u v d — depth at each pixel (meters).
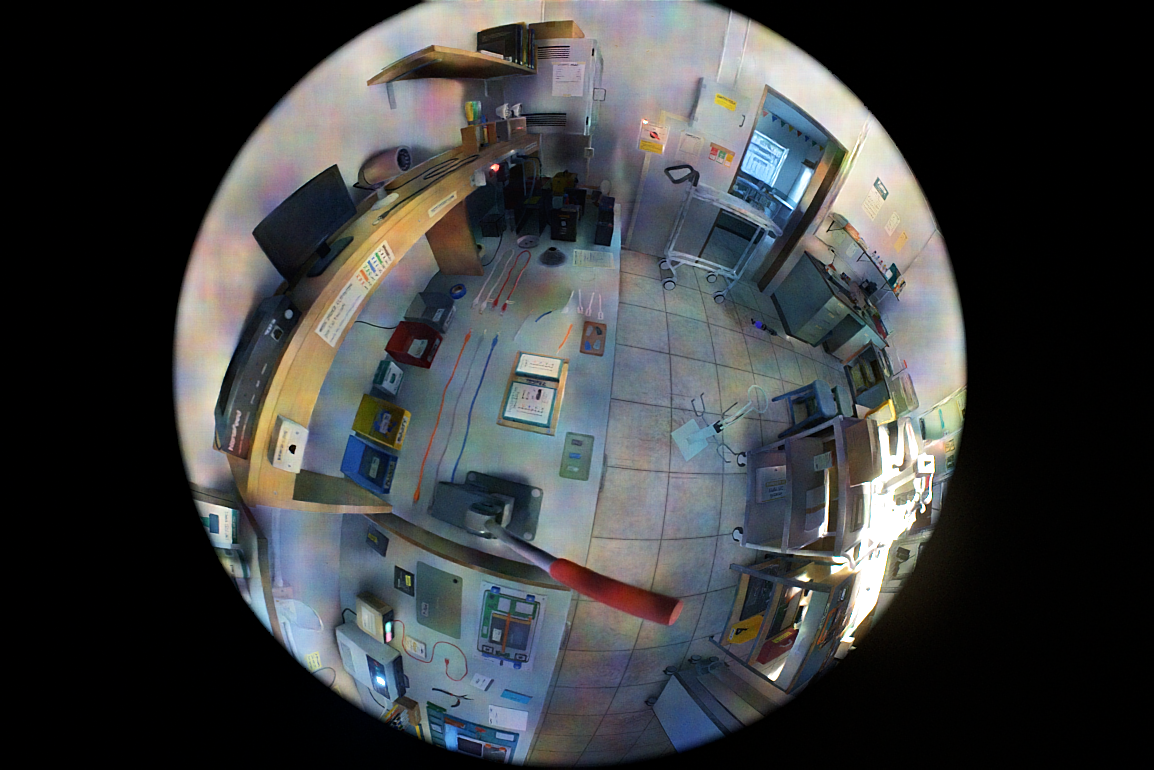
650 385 1.430
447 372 0.556
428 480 0.430
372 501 0.343
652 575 0.901
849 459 0.426
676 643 0.630
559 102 0.611
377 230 0.253
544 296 0.686
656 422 1.320
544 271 0.741
